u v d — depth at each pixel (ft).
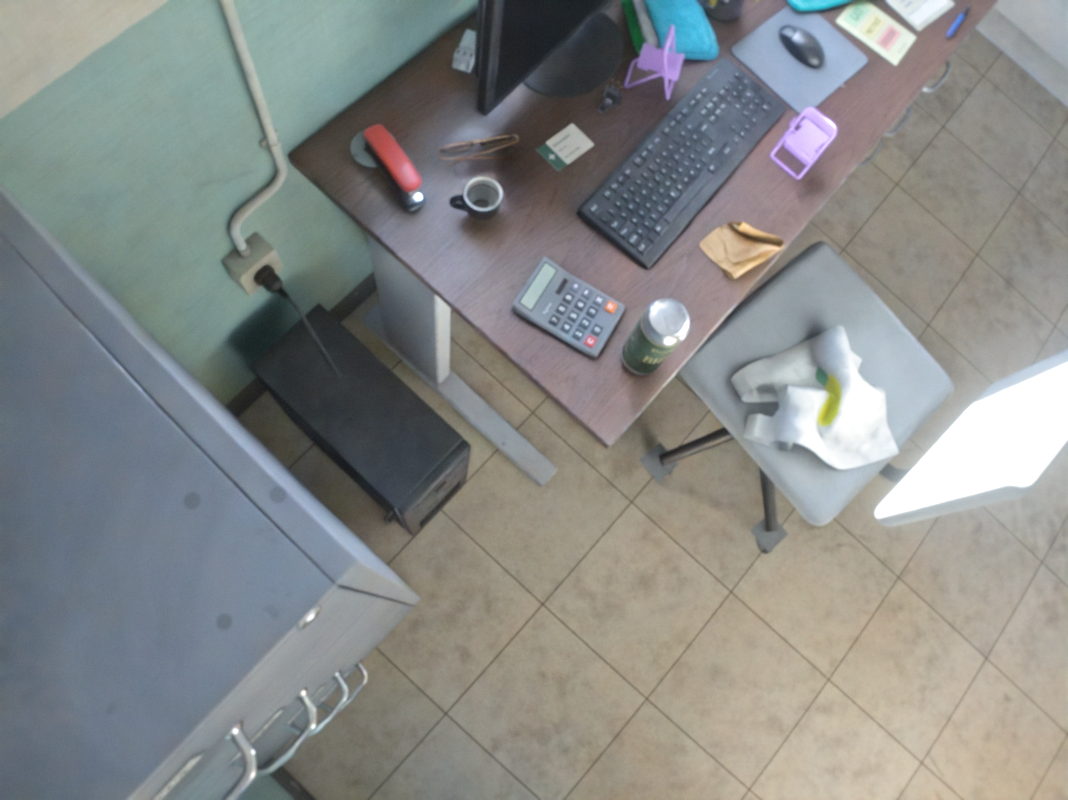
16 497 1.592
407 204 3.955
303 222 4.655
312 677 2.948
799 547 6.273
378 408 4.784
